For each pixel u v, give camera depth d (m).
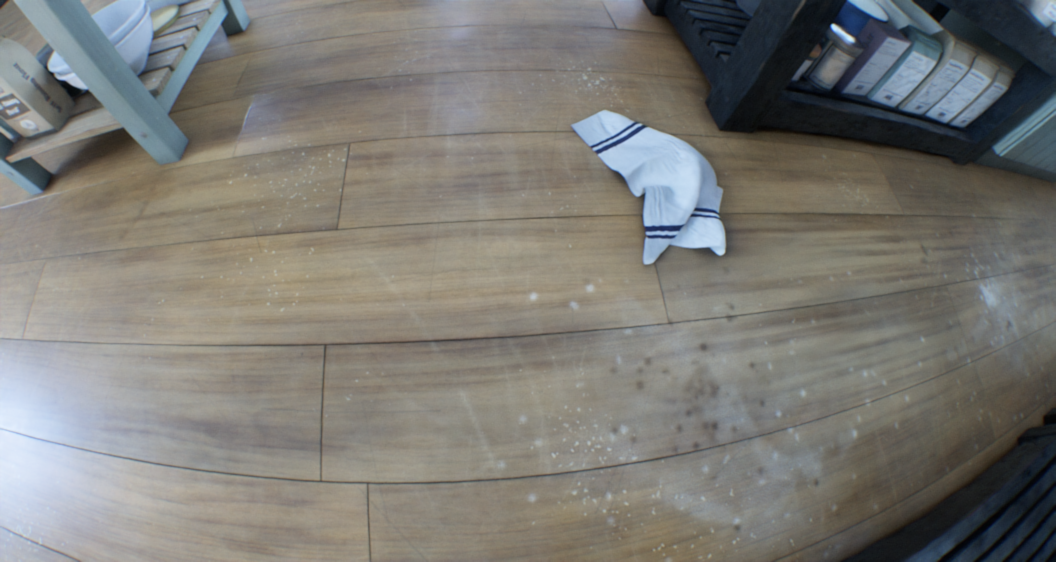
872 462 0.404
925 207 0.614
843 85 0.598
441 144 0.634
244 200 0.589
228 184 0.605
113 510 0.374
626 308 0.515
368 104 0.678
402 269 0.538
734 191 0.604
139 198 0.598
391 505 0.410
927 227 0.590
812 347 0.486
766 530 0.382
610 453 0.436
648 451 0.435
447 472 0.428
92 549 0.344
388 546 0.389
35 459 0.386
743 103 0.592
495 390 0.470
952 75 0.486
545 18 0.810
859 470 0.401
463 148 0.630
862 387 0.454
